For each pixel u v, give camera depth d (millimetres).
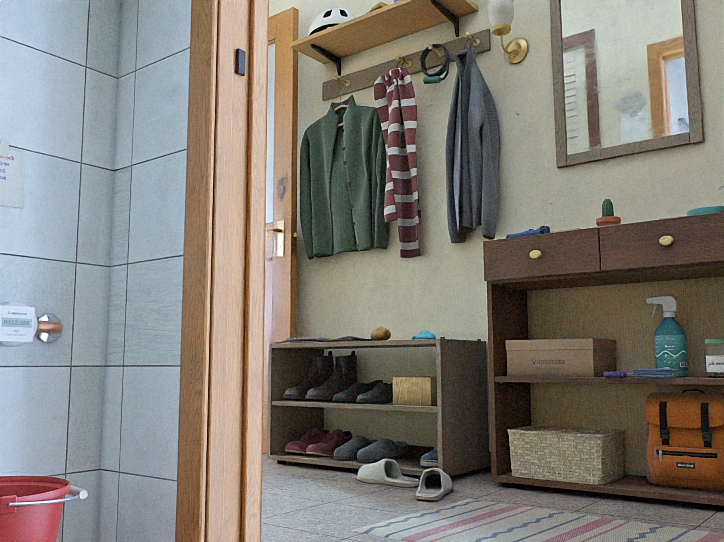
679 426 2050
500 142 2772
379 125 3066
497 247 2372
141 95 1421
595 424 2411
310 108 3431
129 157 1425
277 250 3277
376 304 3064
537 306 2584
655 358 2187
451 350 2497
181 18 1364
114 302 1405
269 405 2913
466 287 2799
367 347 2911
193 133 1298
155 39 1411
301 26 3529
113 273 1418
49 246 1332
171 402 1264
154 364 1305
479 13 2893
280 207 3294
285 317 3202
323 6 3448
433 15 2930
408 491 2246
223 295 1254
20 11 1325
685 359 2143
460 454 2486
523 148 2708
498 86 2803
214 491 1201
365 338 3081
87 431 1361
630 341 2367
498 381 2347
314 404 2769
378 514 1902
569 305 2510
